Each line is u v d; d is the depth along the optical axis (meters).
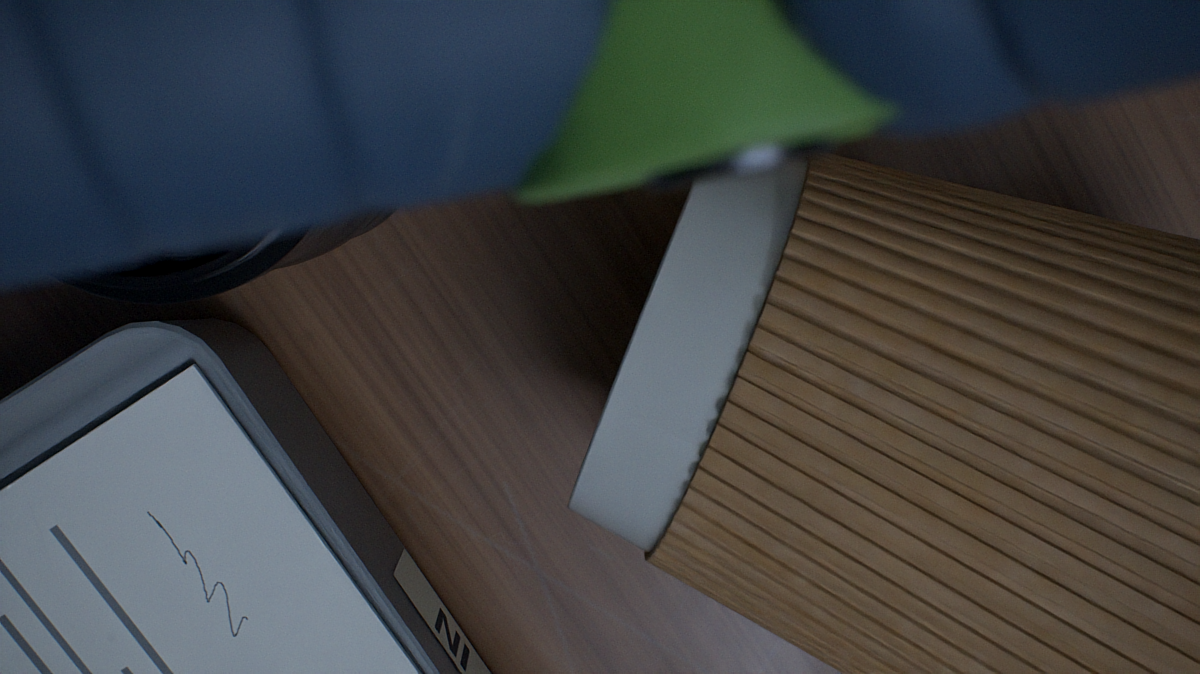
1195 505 0.134
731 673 0.237
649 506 0.159
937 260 0.148
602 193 0.216
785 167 0.163
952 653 0.148
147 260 0.140
